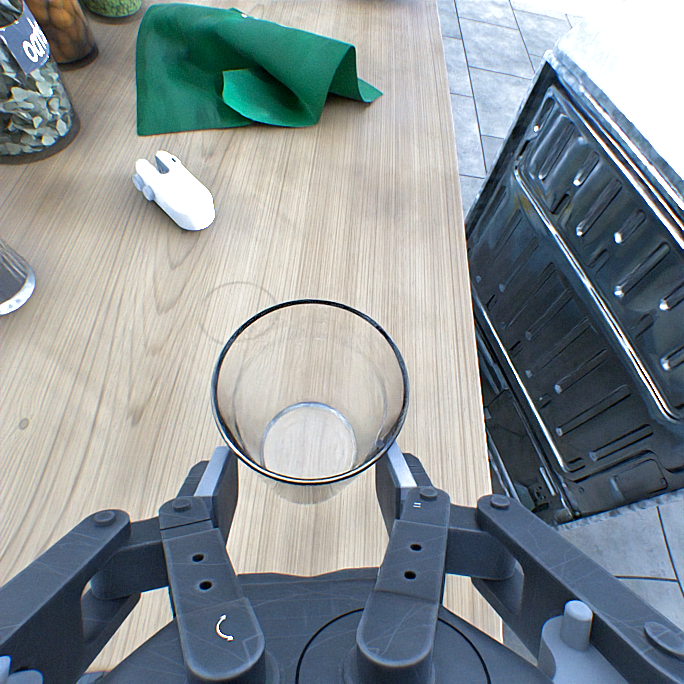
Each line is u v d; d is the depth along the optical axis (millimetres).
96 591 109
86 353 345
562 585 91
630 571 1194
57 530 281
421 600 78
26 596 86
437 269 437
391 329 395
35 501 288
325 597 89
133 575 110
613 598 86
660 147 617
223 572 87
